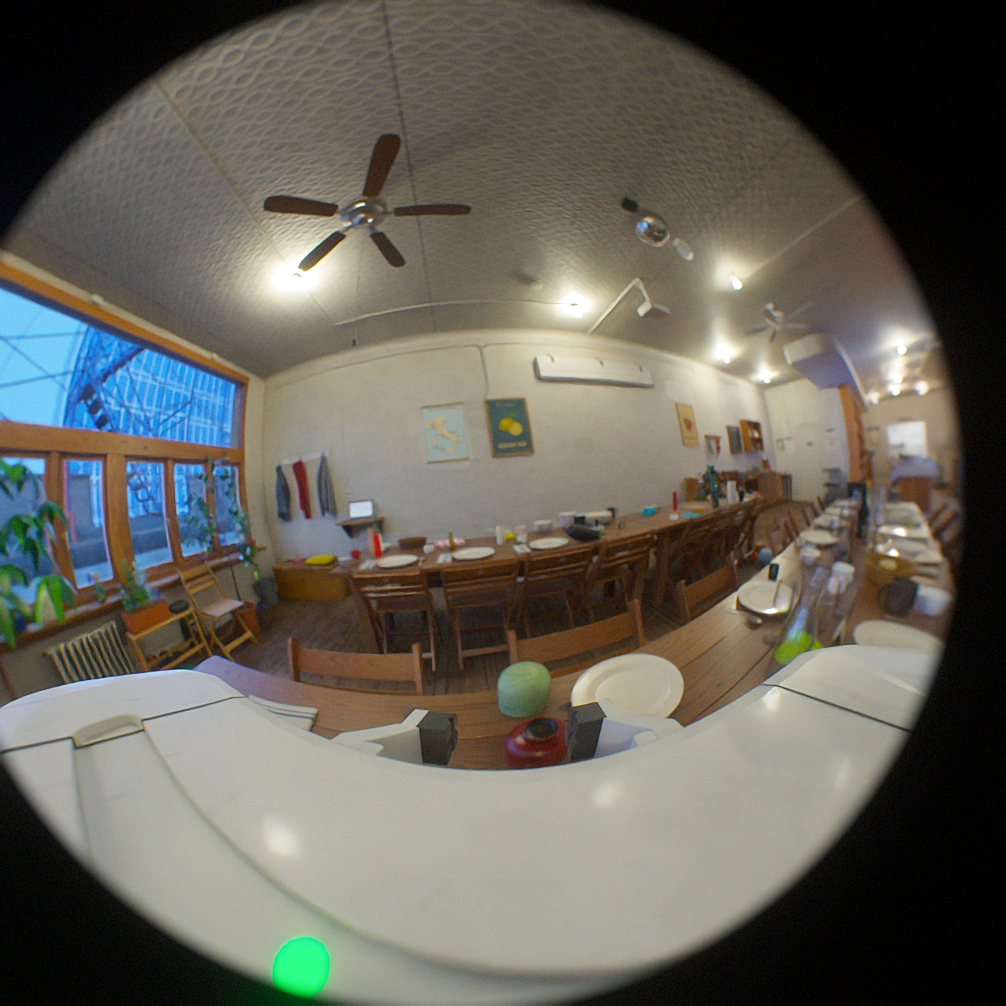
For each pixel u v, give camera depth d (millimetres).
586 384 3397
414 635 2106
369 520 3220
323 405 3504
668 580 1834
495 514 3520
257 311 1786
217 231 561
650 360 3321
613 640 675
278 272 1370
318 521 3584
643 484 3442
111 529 797
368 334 3058
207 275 905
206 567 1881
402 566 1803
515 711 425
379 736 54
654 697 319
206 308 1281
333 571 1775
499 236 1445
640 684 382
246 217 597
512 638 709
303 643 2052
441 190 889
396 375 3462
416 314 2773
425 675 1650
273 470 3569
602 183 571
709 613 498
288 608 2871
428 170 678
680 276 1253
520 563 1829
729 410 3268
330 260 1486
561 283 2092
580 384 3400
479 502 3518
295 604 3021
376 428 3504
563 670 659
